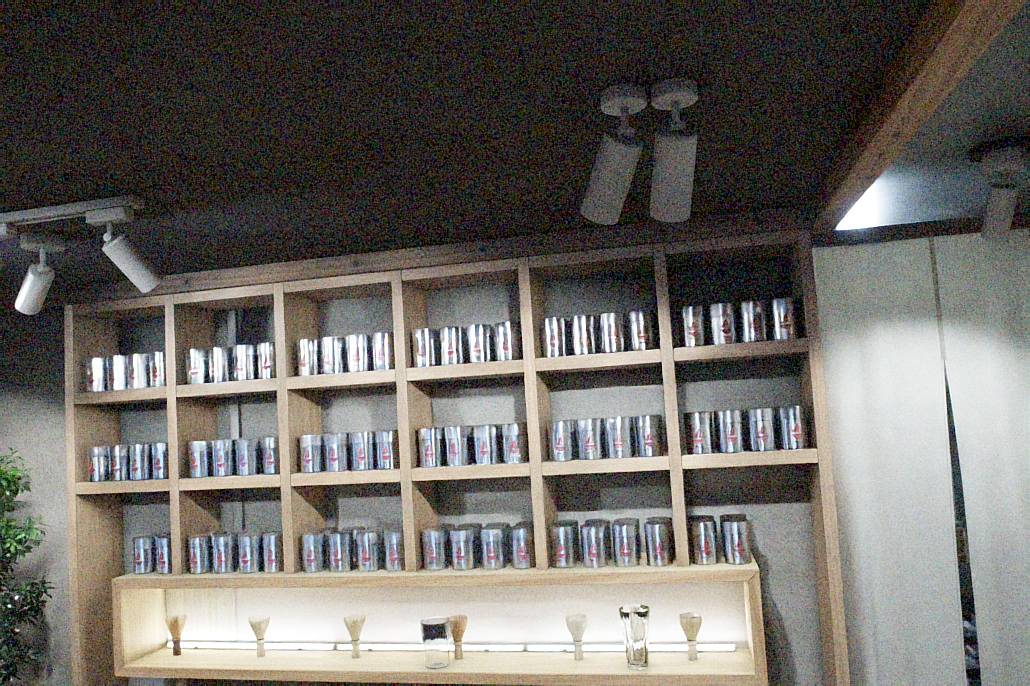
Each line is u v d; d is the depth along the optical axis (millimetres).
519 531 2028
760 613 1834
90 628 2323
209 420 2412
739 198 1815
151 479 2293
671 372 1966
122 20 866
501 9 900
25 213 1546
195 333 2376
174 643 2265
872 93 1217
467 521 2265
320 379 2168
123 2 829
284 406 2184
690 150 1142
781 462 1897
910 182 1758
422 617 2215
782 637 2063
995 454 1902
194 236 1854
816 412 1887
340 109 1159
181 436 2271
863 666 1923
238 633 2331
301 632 2289
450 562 2150
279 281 2210
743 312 1956
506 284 2289
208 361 2298
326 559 2178
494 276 2165
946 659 1900
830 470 1871
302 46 957
